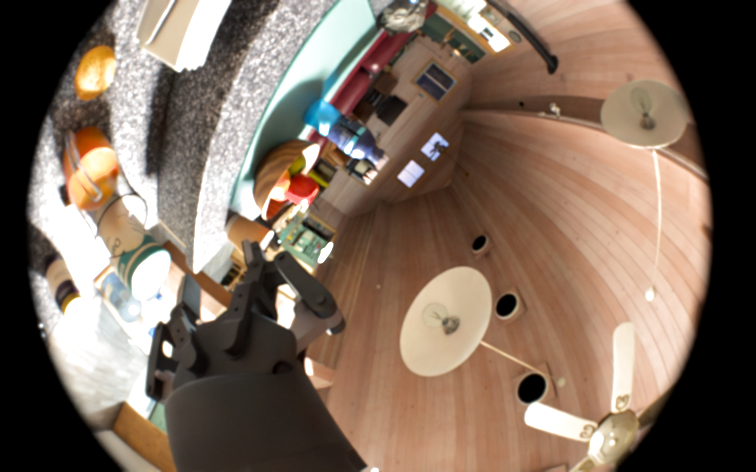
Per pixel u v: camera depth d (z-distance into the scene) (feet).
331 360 10.453
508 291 8.693
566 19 2.718
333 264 19.531
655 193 1.678
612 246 3.409
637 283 2.177
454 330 2.444
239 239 1.535
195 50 0.389
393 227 20.845
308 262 17.893
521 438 3.517
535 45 5.137
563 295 5.327
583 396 2.592
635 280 2.276
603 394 1.892
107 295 2.089
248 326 0.284
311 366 4.777
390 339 10.368
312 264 17.939
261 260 0.410
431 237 16.760
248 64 0.606
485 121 13.618
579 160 5.040
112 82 0.258
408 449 5.067
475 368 7.053
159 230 4.427
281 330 0.277
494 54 10.403
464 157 19.443
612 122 1.081
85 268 0.454
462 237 15.012
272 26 0.523
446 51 16.088
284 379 0.196
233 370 0.220
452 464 3.885
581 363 3.367
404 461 4.631
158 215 1.277
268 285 0.419
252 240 1.551
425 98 19.272
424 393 7.086
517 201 9.695
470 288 2.277
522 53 7.707
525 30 4.819
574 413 2.522
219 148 0.851
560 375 4.025
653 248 1.750
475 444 4.246
